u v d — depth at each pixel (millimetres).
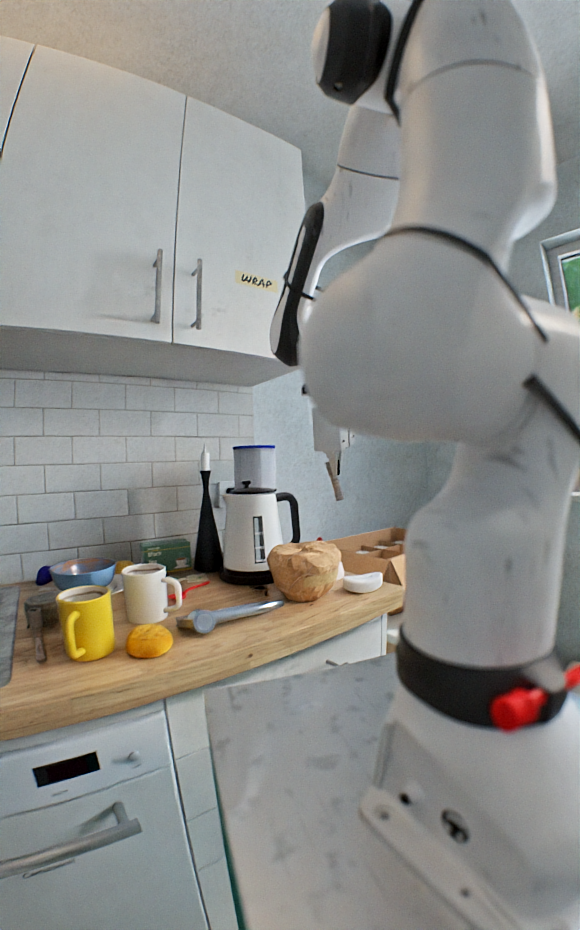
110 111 648
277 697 393
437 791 190
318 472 1456
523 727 177
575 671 189
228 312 850
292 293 510
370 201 399
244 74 924
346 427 216
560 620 1366
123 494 1004
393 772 229
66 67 571
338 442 671
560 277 1379
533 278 1402
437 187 184
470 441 256
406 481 1809
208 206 812
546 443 209
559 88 850
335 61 237
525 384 195
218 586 843
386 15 197
